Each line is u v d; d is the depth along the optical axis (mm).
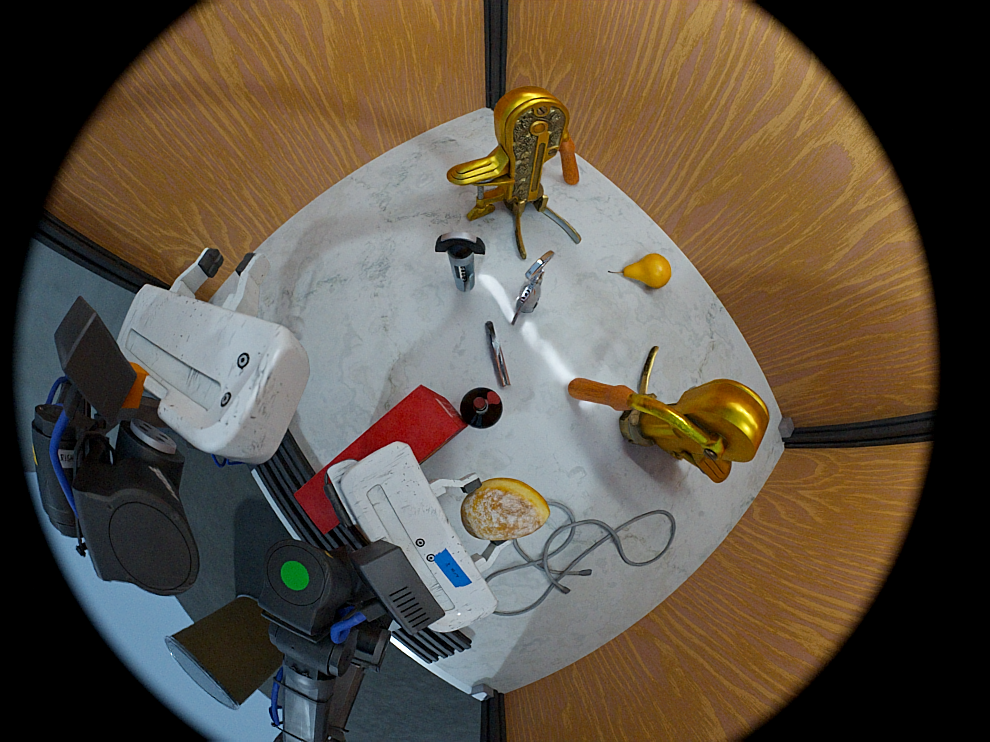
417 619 157
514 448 526
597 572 479
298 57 251
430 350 557
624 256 580
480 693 393
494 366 550
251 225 545
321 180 594
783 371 455
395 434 326
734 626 228
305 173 541
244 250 586
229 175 386
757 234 354
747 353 538
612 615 456
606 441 523
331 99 401
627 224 593
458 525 506
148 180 215
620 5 160
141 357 115
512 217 599
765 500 437
